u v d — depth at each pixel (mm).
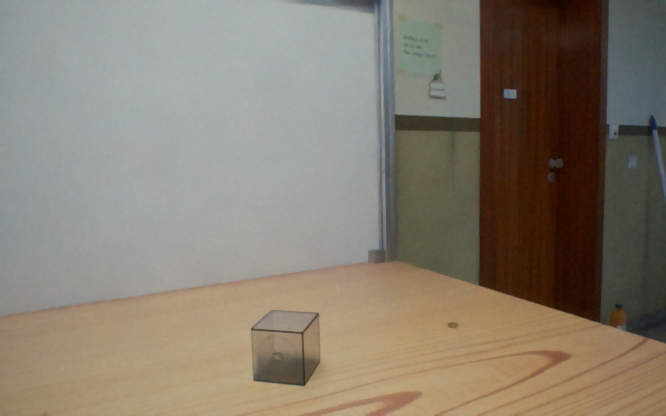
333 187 1249
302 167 1199
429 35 1709
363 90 1274
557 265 2570
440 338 735
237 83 1099
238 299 979
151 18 994
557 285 2578
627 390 549
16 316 892
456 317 831
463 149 1841
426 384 584
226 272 1118
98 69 951
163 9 1005
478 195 1903
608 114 2361
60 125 924
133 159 997
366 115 1285
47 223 925
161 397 566
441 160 1786
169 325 826
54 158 923
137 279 1018
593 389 555
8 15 868
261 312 889
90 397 569
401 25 1641
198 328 808
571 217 2474
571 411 508
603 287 2451
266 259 1167
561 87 2473
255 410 532
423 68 1705
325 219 1243
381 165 1303
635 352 655
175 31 1021
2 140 878
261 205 1151
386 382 592
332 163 1242
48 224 926
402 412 519
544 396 543
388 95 1280
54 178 925
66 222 942
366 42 1268
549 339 715
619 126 2423
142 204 1012
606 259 2446
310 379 607
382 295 982
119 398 565
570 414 503
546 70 2425
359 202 1293
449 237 1836
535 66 2376
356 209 1290
